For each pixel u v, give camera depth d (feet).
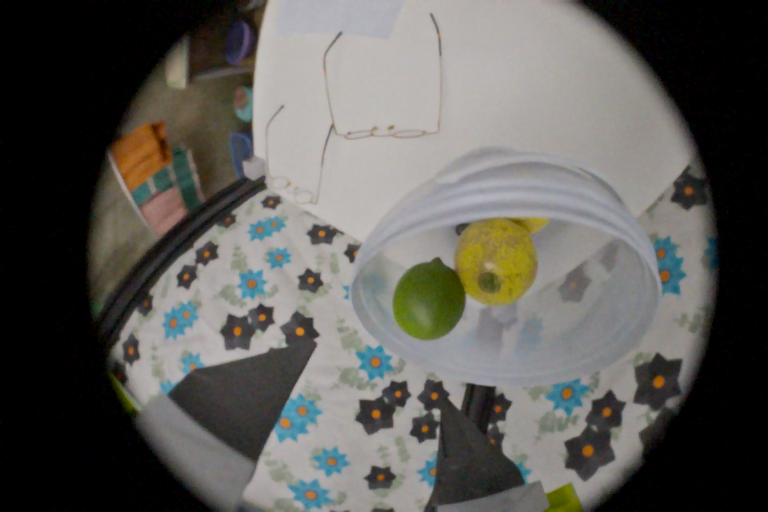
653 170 0.276
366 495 0.414
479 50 0.347
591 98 0.286
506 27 0.247
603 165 0.415
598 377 0.377
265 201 1.106
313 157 0.879
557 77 0.303
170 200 2.061
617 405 0.243
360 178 0.892
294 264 0.962
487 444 0.186
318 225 1.175
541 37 0.223
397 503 0.413
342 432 0.589
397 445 0.622
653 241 0.334
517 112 0.460
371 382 0.777
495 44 0.311
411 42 0.386
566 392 0.467
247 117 2.830
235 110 2.858
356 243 1.212
